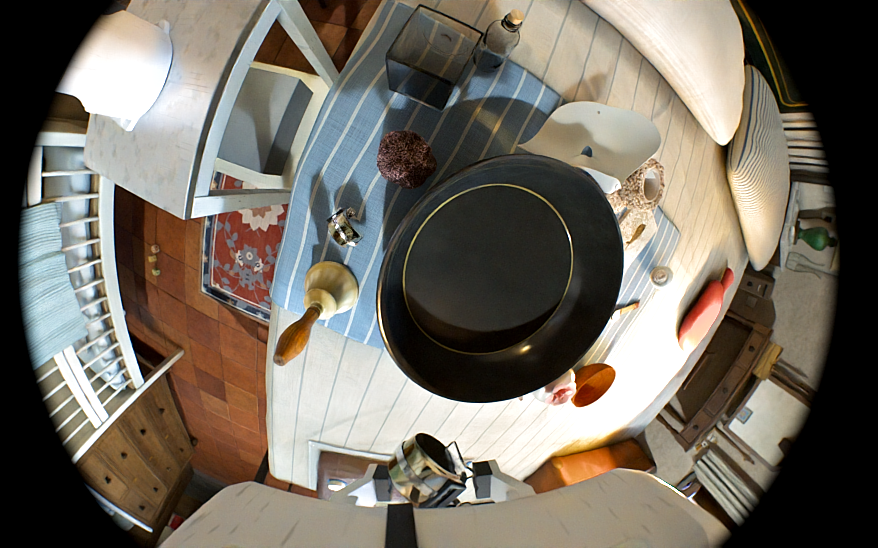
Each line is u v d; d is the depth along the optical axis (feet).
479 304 1.093
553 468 1.761
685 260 1.295
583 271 1.050
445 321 1.099
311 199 0.899
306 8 1.834
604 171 0.725
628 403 1.801
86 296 1.081
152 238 2.414
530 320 1.161
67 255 0.854
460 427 1.462
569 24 0.746
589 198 0.797
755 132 0.675
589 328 0.979
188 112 0.599
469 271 1.037
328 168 0.874
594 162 0.733
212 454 4.244
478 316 1.112
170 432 2.827
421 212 0.869
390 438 1.432
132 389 1.747
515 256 1.042
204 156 0.728
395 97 0.817
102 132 0.477
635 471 0.186
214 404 3.544
